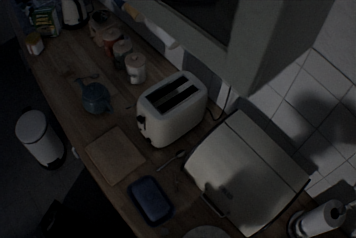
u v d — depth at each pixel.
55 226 1.336
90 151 0.977
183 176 0.968
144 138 1.046
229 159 0.842
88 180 1.829
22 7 1.516
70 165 1.880
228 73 0.498
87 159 0.973
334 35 0.550
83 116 1.081
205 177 0.882
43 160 1.748
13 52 2.544
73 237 1.554
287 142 0.907
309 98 0.722
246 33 0.403
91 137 1.029
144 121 0.901
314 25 0.501
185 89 0.957
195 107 0.950
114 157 0.972
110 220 1.678
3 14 2.371
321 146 0.771
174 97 0.941
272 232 0.855
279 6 0.322
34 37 1.197
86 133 1.037
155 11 0.579
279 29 0.368
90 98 0.999
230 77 0.500
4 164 1.803
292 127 0.847
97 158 0.963
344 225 0.826
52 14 1.239
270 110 0.899
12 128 2.002
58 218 1.369
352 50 0.526
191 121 1.011
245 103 0.995
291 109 0.810
